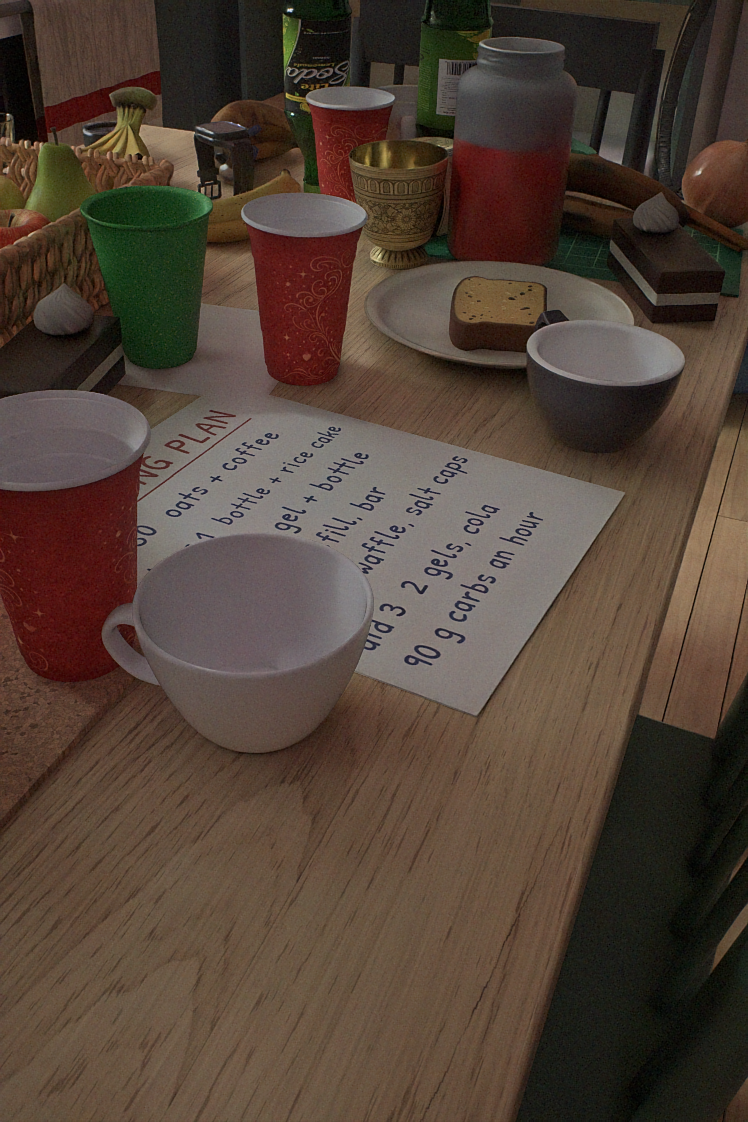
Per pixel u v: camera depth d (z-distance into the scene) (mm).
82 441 472
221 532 583
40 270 729
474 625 524
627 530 600
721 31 2782
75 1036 346
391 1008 357
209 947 374
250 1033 349
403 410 710
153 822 419
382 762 449
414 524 595
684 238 880
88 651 466
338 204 718
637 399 628
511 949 377
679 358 652
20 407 461
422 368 764
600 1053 663
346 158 965
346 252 684
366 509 606
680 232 891
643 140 1298
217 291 870
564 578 558
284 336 710
